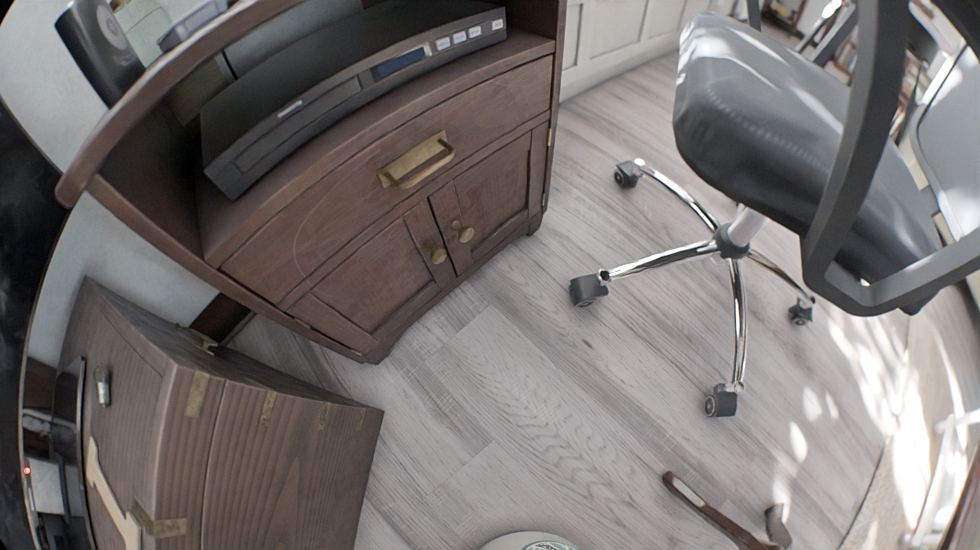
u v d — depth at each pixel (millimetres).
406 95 282
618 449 538
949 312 491
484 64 302
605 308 666
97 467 100
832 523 349
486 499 511
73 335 172
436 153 349
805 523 379
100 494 89
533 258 726
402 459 548
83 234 224
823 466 435
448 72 298
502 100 358
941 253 86
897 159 177
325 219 298
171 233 171
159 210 163
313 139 263
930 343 464
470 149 386
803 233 217
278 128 222
